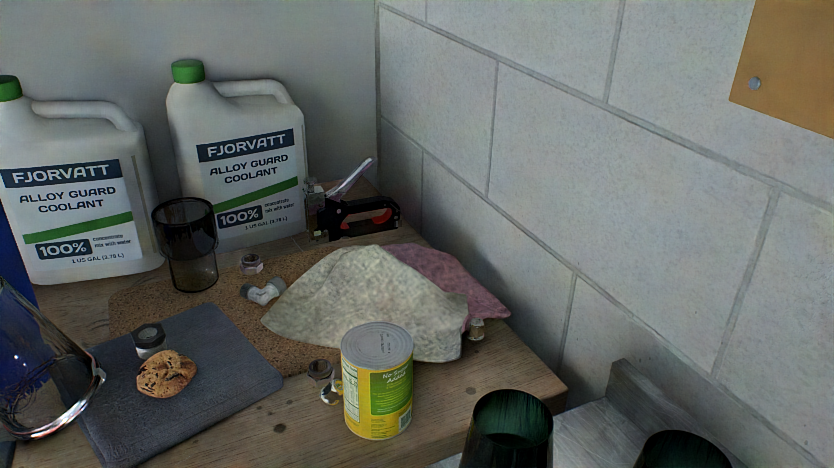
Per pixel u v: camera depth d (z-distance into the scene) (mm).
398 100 1112
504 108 814
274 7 1031
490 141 862
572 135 702
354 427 675
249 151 926
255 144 925
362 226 1031
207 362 737
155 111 1025
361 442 669
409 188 1152
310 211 979
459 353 769
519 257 859
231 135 901
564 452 637
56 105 829
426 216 1110
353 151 1220
